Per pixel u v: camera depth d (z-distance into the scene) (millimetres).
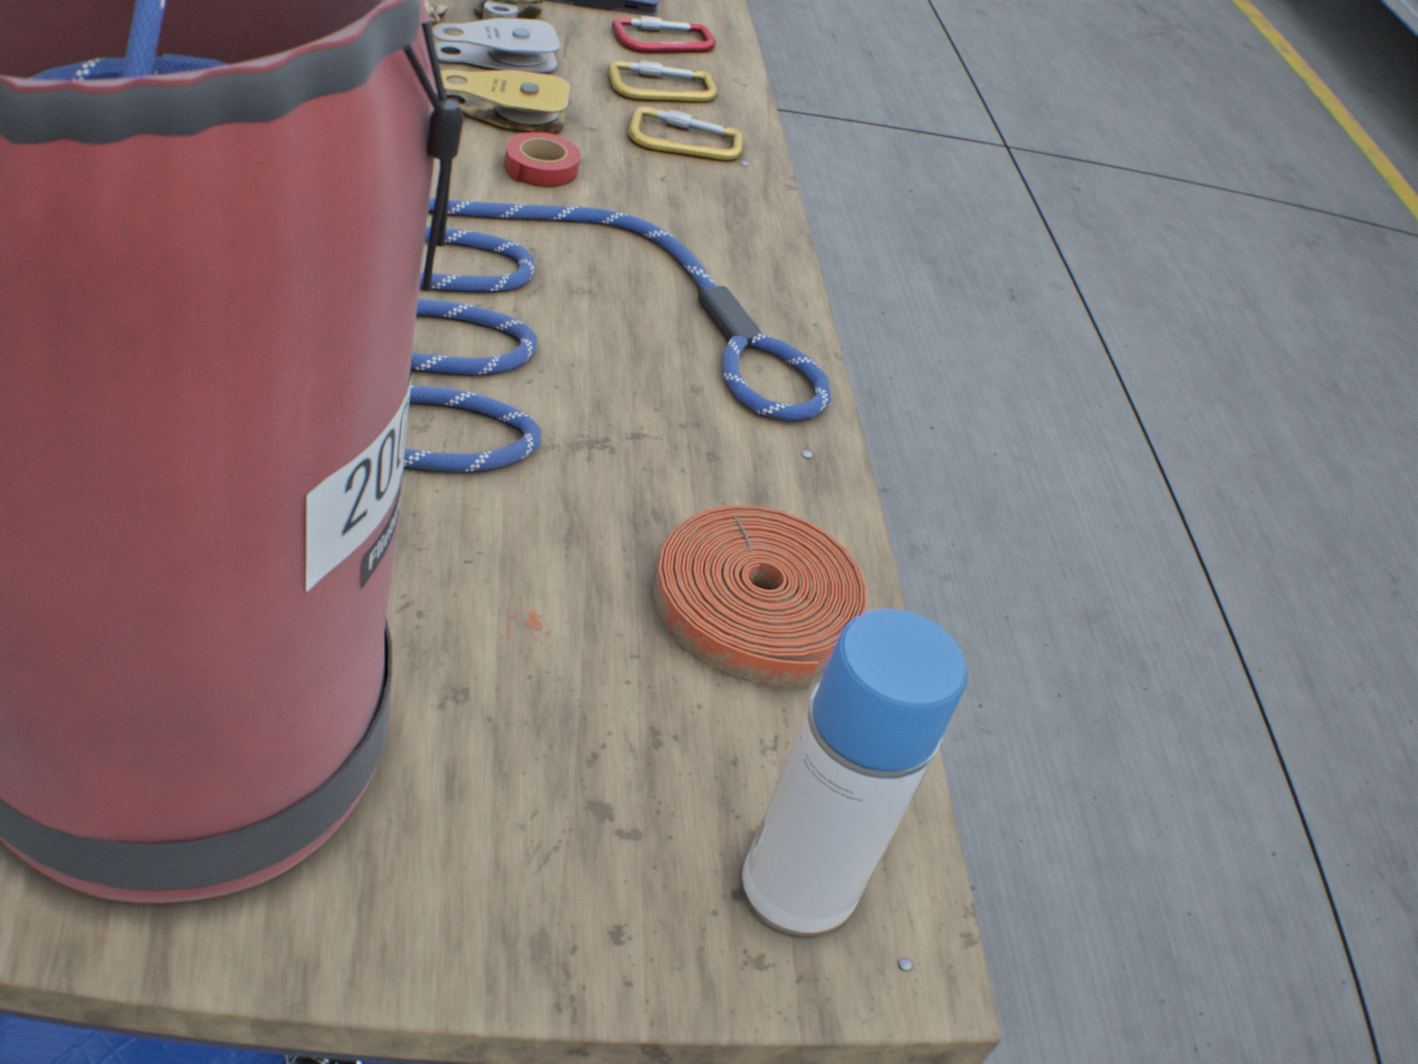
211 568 561
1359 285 3394
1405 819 2090
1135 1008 1773
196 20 645
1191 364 2936
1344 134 4162
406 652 891
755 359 1175
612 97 1467
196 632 582
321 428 563
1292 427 2841
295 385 536
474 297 1171
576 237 1261
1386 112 4445
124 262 463
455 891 774
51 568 547
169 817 674
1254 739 2170
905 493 2456
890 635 691
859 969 780
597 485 1033
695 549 969
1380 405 2986
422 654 892
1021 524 2451
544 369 1118
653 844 820
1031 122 3655
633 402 1108
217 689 614
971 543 2392
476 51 1482
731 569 960
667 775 858
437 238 571
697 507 1034
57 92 432
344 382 558
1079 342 2909
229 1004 696
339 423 570
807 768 715
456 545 965
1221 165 3729
